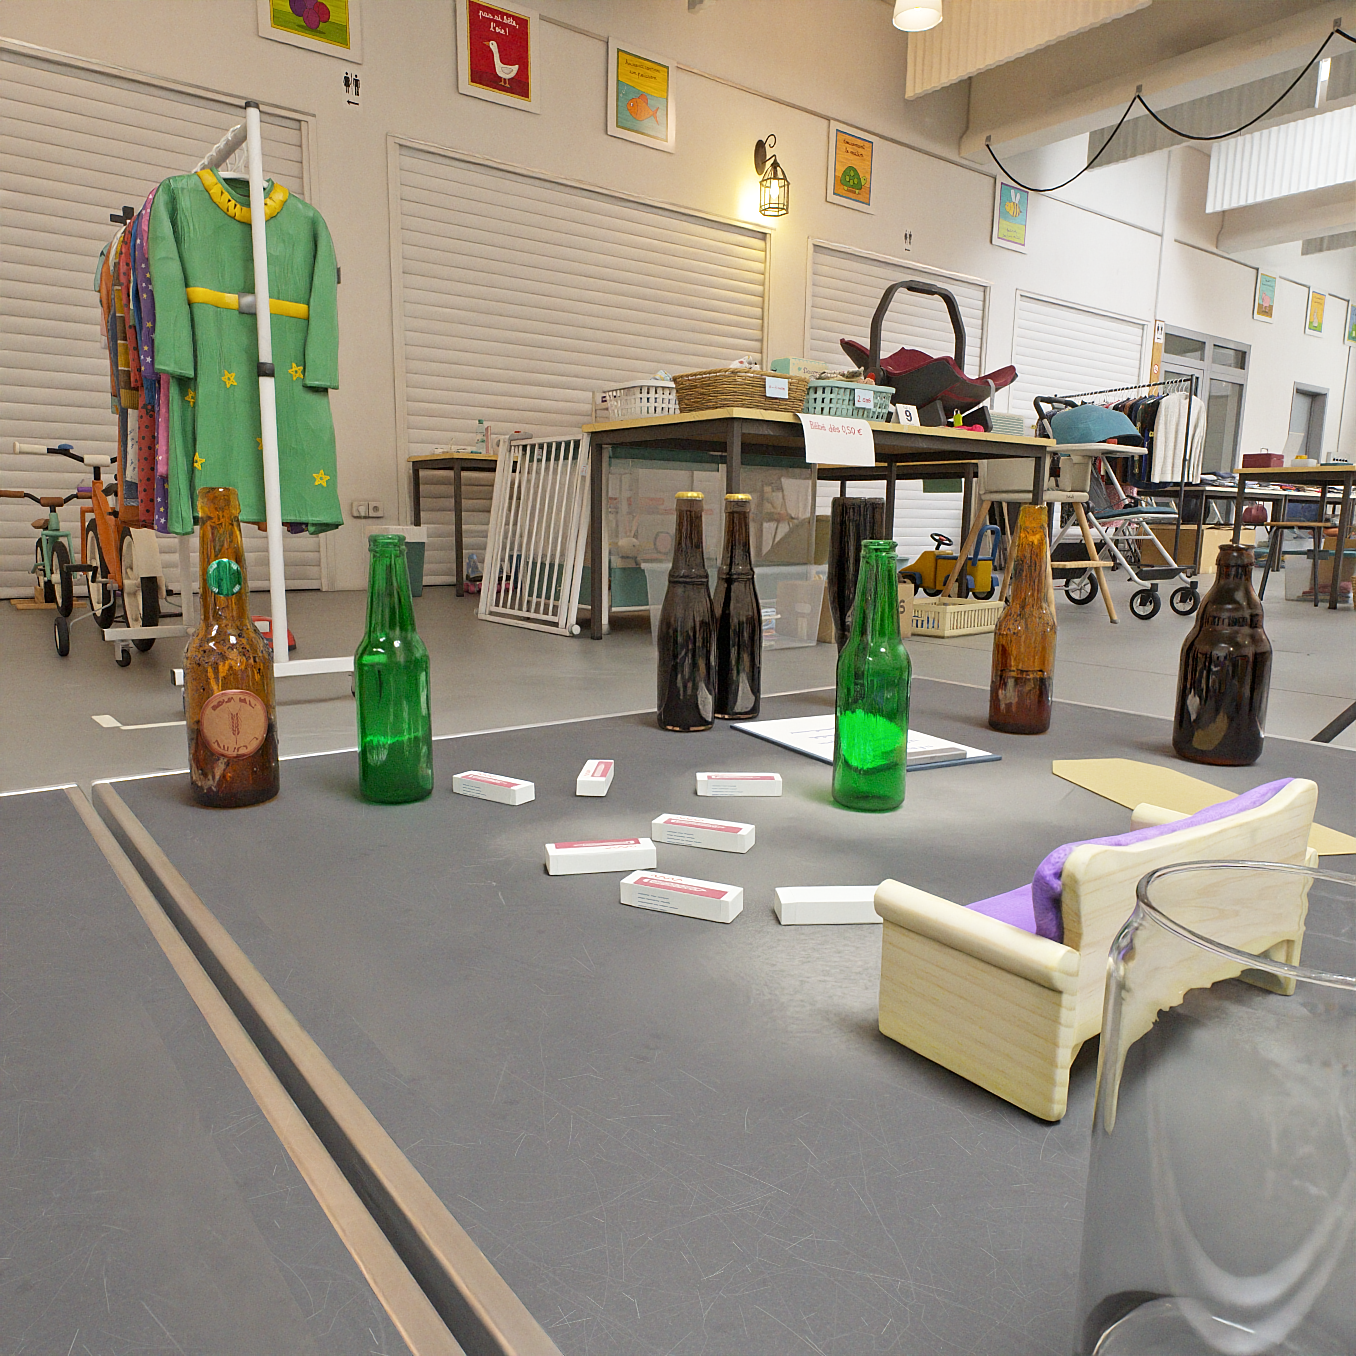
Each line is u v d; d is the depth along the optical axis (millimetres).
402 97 5485
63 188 4654
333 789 785
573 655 3180
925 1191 325
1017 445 3713
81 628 3707
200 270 2093
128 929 519
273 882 587
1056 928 358
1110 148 8572
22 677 2624
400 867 615
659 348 6767
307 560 5564
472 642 3465
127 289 2319
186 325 2092
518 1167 334
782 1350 262
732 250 7012
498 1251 296
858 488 8126
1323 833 702
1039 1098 361
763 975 477
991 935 367
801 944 512
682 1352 261
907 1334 268
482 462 5302
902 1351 262
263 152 5144
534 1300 278
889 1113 367
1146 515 4620
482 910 550
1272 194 9410
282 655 2223
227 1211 311
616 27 6199
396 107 5474
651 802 762
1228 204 9732
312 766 855
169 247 2054
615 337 6544
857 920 536
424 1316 270
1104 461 5088
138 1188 321
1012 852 659
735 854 647
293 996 450
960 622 3833
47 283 4675
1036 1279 288
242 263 2148
